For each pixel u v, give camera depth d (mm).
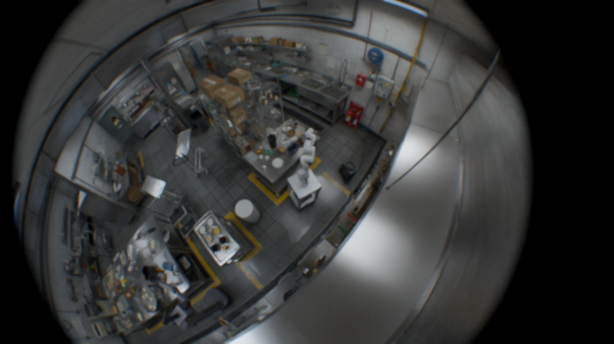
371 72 2277
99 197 2036
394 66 1781
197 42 5456
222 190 3282
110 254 2752
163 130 4789
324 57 2818
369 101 2859
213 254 1934
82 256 2138
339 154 3301
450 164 621
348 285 574
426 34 823
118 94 3207
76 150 1649
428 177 687
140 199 3237
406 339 176
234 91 1904
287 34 2872
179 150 2814
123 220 2891
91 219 3511
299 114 4045
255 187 3211
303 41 2791
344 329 422
